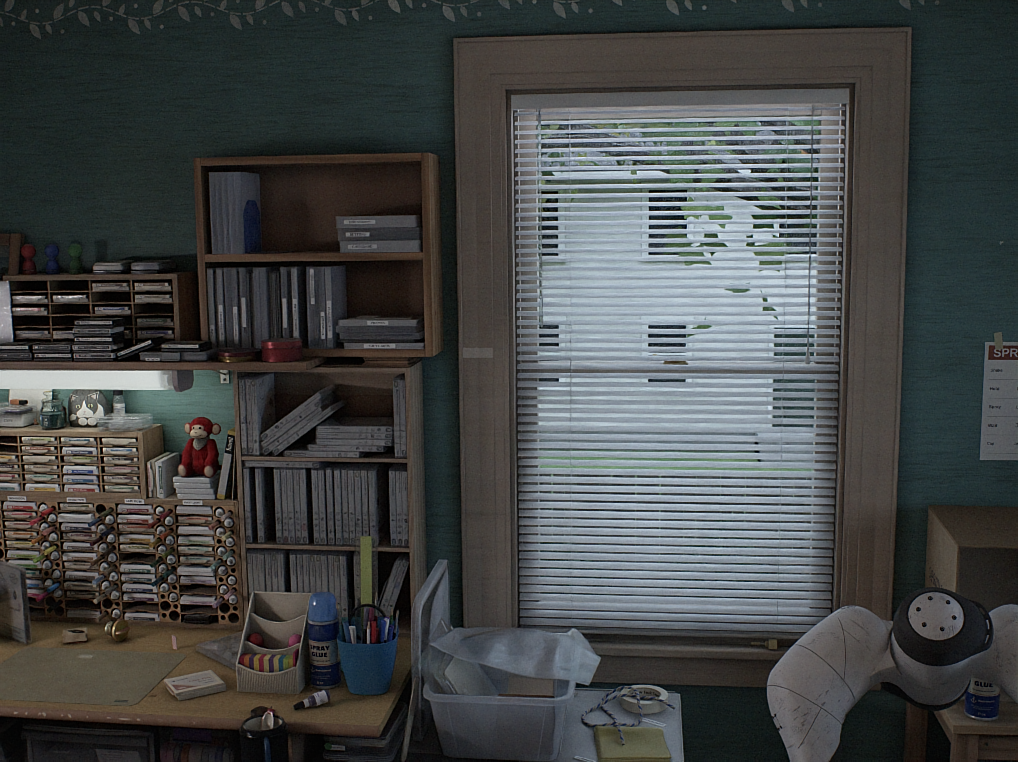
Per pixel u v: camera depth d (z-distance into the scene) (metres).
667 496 2.843
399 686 2.494
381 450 2.736
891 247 2.653
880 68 2.604
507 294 2.785
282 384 2.887
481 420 2.830
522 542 2.920
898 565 2.772
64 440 2.836
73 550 2.878
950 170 2.631
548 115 2.817
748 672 2.838
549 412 2.834
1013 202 2.624
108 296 2.887
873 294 2.676
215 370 2.837
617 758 2.401
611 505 2.857
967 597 2.714
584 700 2.713
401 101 2.760
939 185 2.638
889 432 2.713
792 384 2.765
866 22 2.608
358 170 2.789
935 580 2.601
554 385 2.825
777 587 2.829
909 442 2.728
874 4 2.600
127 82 2.834
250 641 2.505
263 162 2.669
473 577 2.886
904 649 1.475
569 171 2.743
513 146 2.780
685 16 2.654
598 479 2.852
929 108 2.617
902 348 2.700
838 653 1.513
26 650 2.710
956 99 2.607
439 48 2.732
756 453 2.808
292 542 2.794
